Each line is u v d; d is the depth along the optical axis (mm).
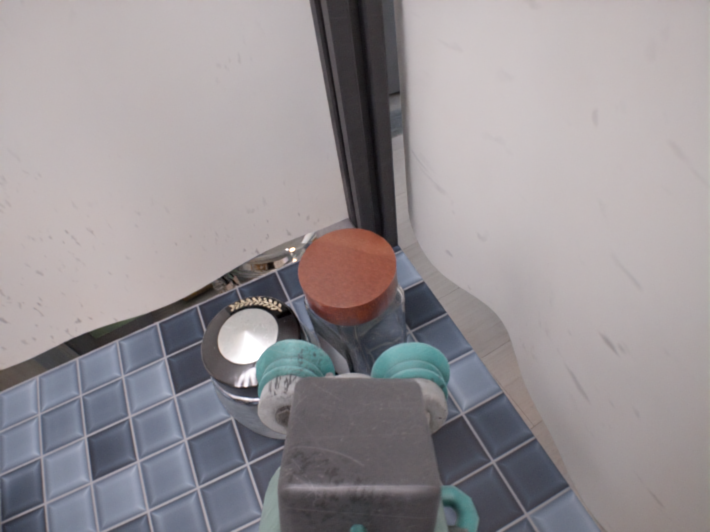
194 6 238
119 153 270
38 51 212
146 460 298
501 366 1058
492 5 184
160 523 273
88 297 339
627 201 151
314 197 375
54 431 316
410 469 88
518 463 272
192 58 257
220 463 292
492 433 285
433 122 266
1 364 349
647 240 147
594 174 168
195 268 364
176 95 267
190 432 307
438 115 258
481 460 276
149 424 313
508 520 254
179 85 264
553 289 227
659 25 117
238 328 238
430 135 277
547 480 264
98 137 256
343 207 394
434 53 232
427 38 231
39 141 241
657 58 121
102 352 353
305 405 104
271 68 282
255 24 258
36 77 219
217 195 332
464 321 1140
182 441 303
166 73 255
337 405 105
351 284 226
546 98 189
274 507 114
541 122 199
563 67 172
